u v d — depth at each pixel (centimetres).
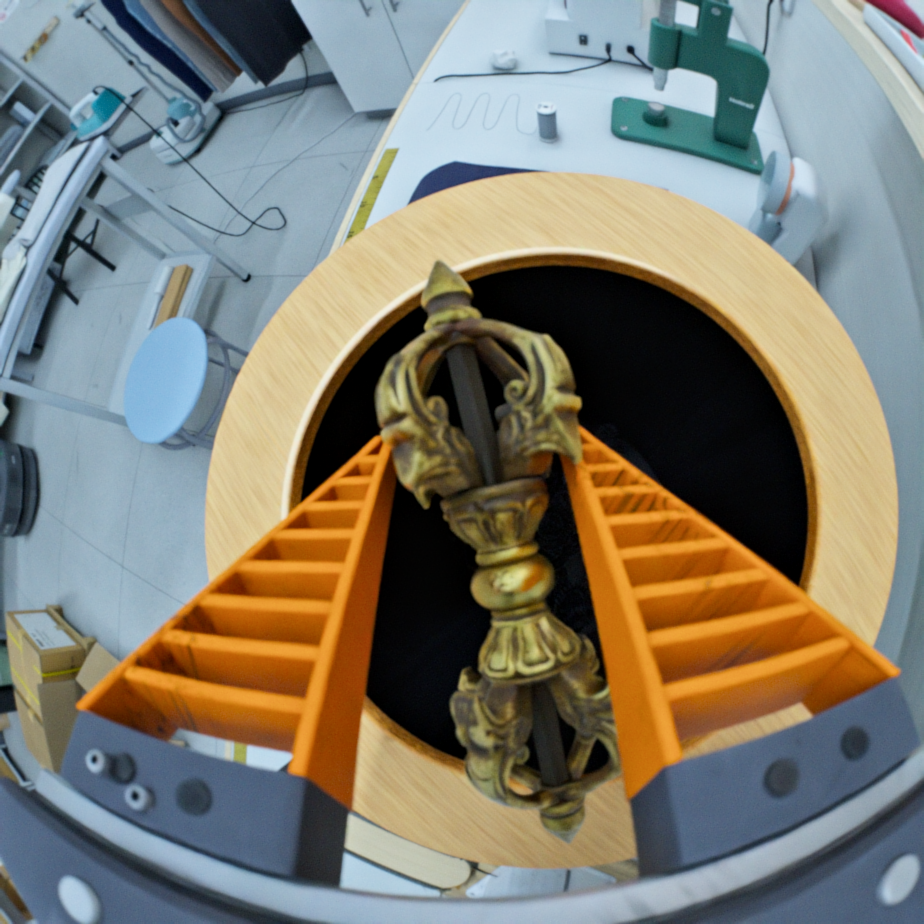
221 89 111.9
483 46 54.1
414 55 107.5
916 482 21.1
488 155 49.8
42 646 113.6
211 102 160.2
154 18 60.5
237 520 14.8
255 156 160.1
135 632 138.1
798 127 37.6
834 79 23.4
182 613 5.5
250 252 149.1
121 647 139.0
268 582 6.6
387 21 91.2
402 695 21.6
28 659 108.5
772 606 5.4
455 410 33.7
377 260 15.2
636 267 13.4
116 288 167.2
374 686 20.6
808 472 11.7
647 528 6.9
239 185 158.3
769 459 20.1
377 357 22.8
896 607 20.5
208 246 121.2
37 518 161.5
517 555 8.3
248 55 94.4
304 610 5.7
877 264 26.3
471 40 55.0
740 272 12.5
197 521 137.1
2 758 146.9
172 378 92.2
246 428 15.3
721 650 5.1
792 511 18.2
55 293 186.7
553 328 26.6
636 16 37.8
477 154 50.1
